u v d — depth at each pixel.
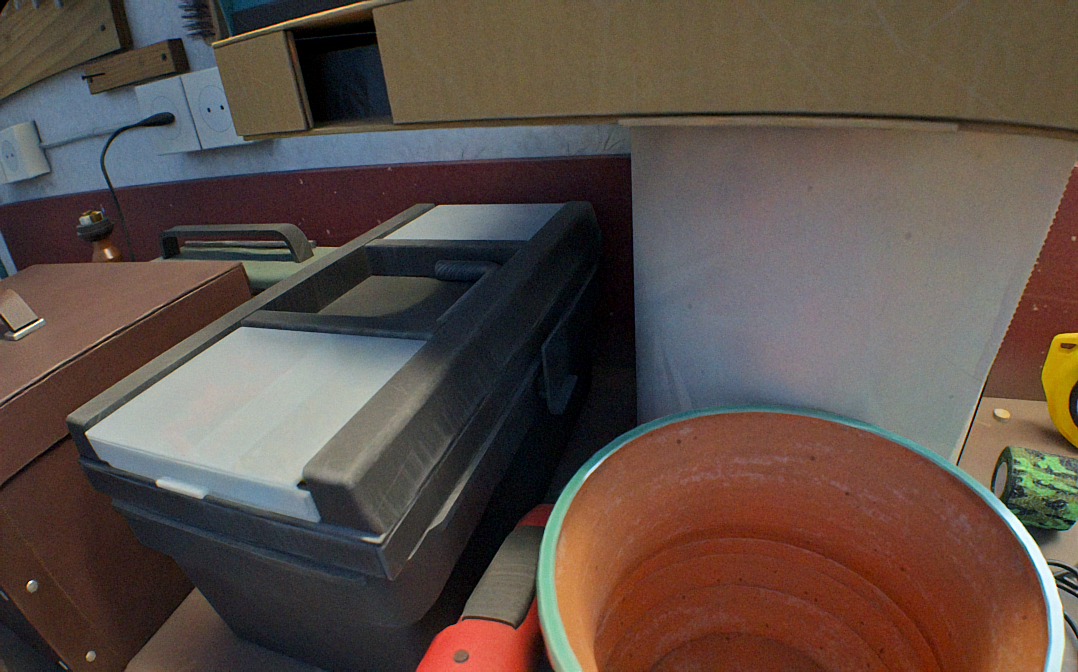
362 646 0.264
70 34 0.588
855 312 0.234
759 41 0.136
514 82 0.174
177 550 0.257
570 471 0.446
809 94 0.136
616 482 0.240
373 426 0.209
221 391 0.285
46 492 0.268
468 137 0.532
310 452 0.231
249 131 0.249
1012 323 0.436
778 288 0.244
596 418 0.505
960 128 0.125
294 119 0.231
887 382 0.251
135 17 0.576
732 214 0.248
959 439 0.300
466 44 0.176
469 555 0.286
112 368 0.303
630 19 0.148
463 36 0.175
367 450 0.197
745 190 0.238
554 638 0.166
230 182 0.624
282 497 0.216
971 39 0.112
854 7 0.122
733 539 0.293
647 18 0.146
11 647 0.314
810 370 0.250
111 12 0.555
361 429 0.208
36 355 0.285
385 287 0.407
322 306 0.382
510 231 0.424
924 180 0.207
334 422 0.249
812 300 0.238
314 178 0.585
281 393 0.282
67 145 0.716
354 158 0.583
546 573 0.187
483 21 0.169
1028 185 0.202
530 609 0.218
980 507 0.195
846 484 0.243
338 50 0.294
